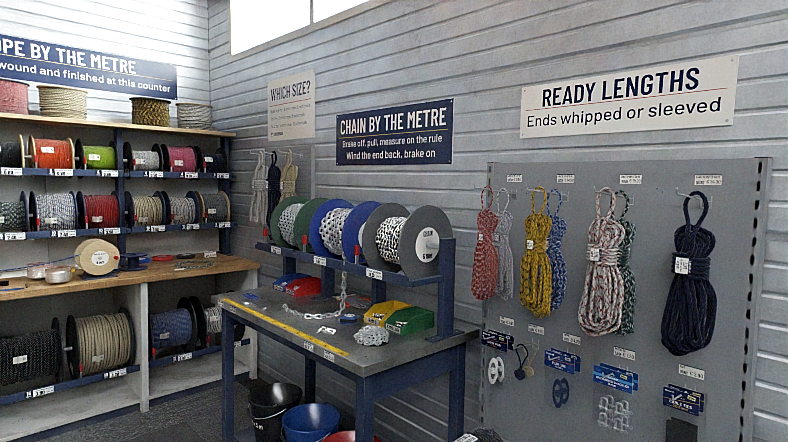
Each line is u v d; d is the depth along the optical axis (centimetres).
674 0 152.2
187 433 290.5
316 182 302.6
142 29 378.3
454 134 219.1
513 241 189.3
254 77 356.3
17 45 328.8
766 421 140.1
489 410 201.6
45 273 279.0
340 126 280.7
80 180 341.4
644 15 158.9
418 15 232.0
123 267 329.5
